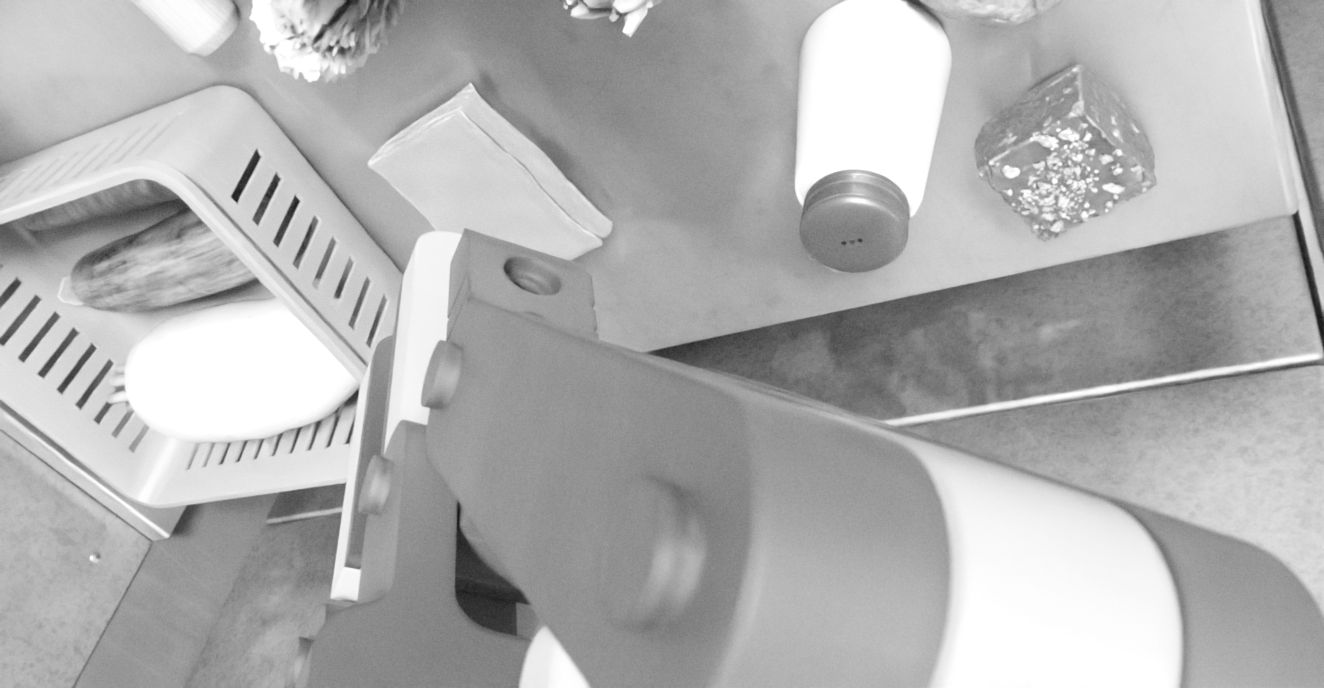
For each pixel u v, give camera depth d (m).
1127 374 0.575
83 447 0.703
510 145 0.537
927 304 0.675
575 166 0.560
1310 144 0.617
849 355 0.679
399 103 0.552
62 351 0.733
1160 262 0.612
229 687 0.755
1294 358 0.537
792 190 0.544
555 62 0.516
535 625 0.123
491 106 0.540
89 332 0.711
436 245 0.132
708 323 0.626
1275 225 0.591
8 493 0.704
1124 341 0.589
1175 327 0.580
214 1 0.508
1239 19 0.437
